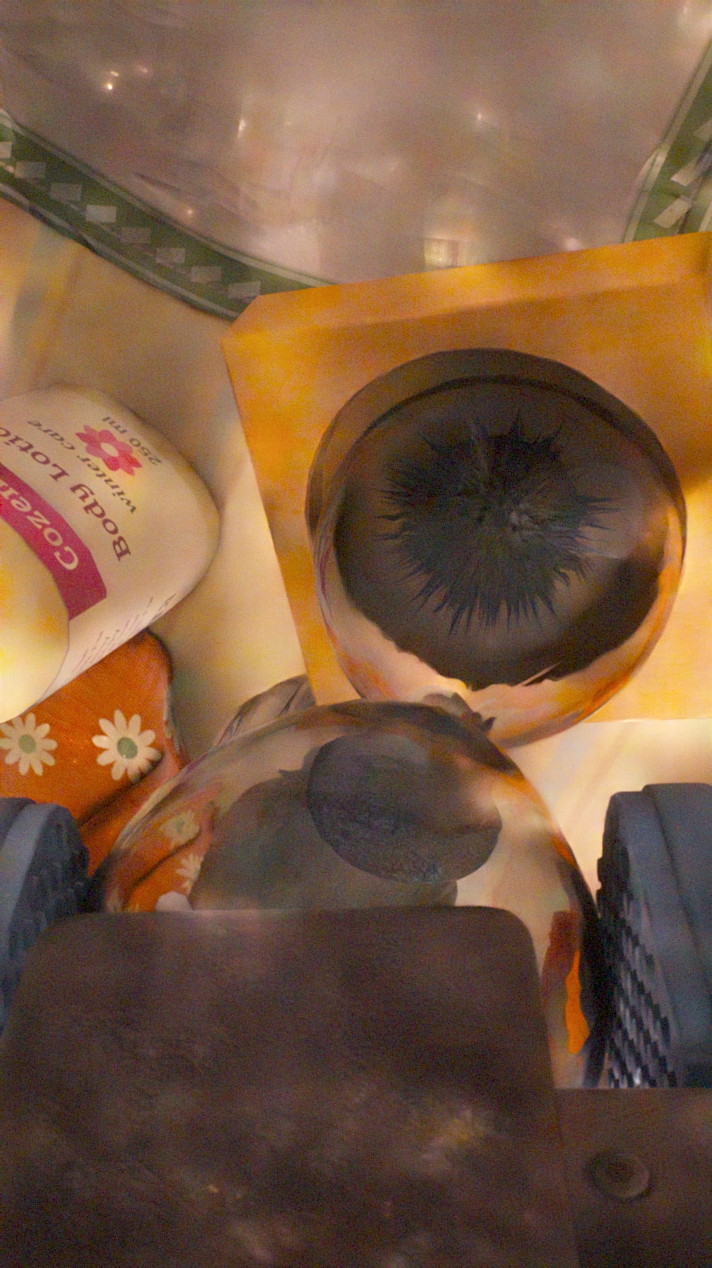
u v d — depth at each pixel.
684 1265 0.102
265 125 0.387
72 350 0.430
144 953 0.098
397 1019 0.091
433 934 0.098
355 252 0.393
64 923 0.101
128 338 0.423
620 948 0.168
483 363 0.269
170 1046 0.090
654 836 0.157
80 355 0.429
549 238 0.377
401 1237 0.077
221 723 0.451
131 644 0.450
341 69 0.379
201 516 0.417
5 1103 0.087
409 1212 0.079
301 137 0.387
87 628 0.361
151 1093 0.087
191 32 0.382
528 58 0.367
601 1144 0.112
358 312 0.264
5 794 0.482
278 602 0.433
